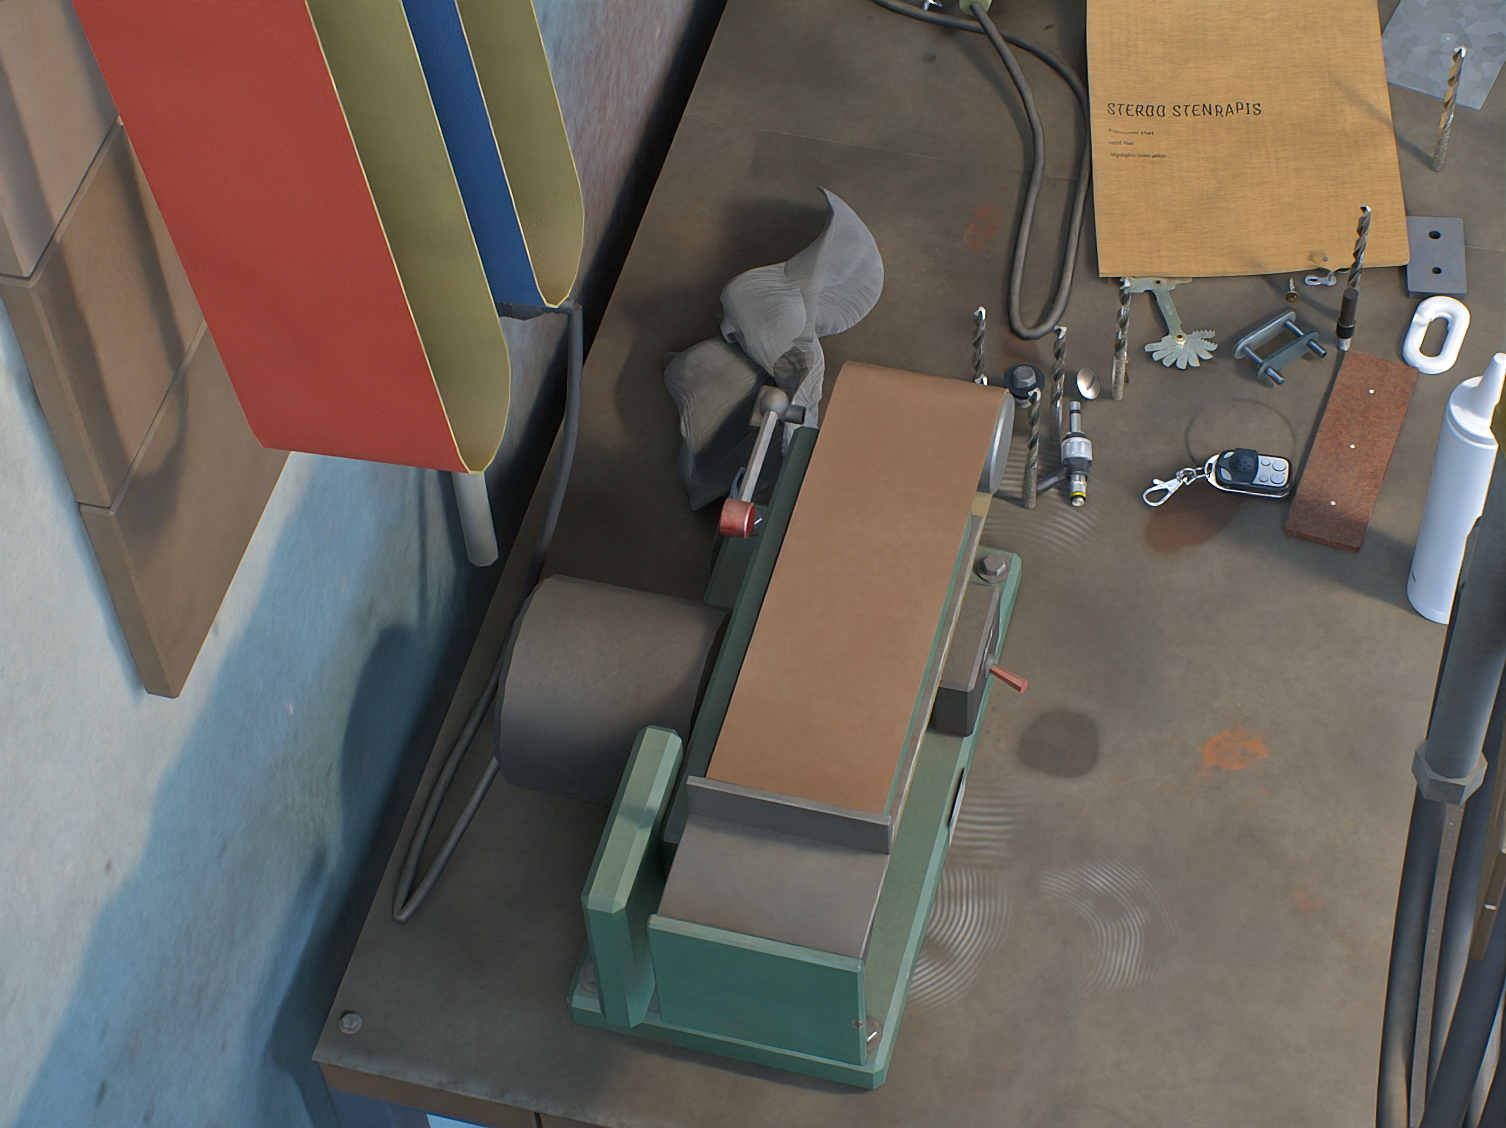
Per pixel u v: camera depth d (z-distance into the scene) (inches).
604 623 69.88
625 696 69.03
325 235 48.92
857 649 67.89
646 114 89.09
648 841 65.22
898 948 70.23
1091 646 76.46
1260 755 74.35
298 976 72.51
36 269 49.84
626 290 84.15
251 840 67.50
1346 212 84.37
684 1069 69.92
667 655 69.23
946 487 70.50
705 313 83.54
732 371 79.97
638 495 79.88
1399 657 75.90
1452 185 85.27
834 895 63.70
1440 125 84.28
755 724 66.81
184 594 58.59
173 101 47.27
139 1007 62.75
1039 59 88.86
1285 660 75.98
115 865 60.05
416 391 51.63
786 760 66.22
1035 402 75.59
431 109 49.80
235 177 48.35
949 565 69.17
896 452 71.17
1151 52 88.07
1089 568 77.90
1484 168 85.60
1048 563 78.04
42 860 56.53
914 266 84.26
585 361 87.59
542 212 57.68
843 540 69.70
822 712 66.93
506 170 57.24
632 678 69.07
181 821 63.11
